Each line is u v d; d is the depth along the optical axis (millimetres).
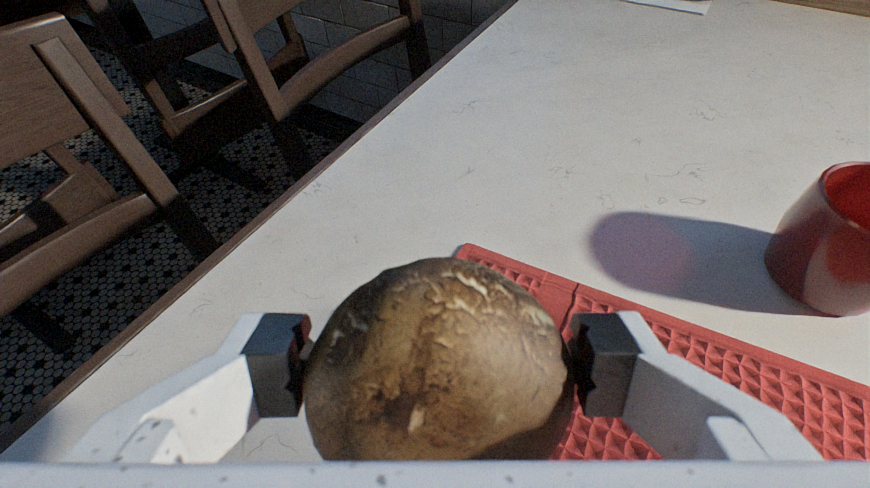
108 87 458
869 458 198
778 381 221
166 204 536
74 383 238
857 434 204
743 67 416
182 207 553
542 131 365
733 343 235
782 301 253
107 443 68
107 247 522
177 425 78
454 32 1022
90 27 2012
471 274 91
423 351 80
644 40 457
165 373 239
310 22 1247
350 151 357
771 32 457
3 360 1074
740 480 54
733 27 468
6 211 1415
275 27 1340
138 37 1155
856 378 223
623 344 91
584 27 481
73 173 743
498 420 82
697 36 458
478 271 94
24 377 1043
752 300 255
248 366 89
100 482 54
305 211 315
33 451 216
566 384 92
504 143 356
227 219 1354
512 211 307
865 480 54
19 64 406
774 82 398
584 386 96
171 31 1668
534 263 278
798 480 54
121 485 54
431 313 83
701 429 79
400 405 80
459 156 348
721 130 356
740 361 229
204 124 904
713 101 383
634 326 96
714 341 236
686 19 484
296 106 685
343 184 332
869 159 328
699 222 294
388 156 351
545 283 265
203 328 257
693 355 232
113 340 254
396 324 82
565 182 324
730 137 350
